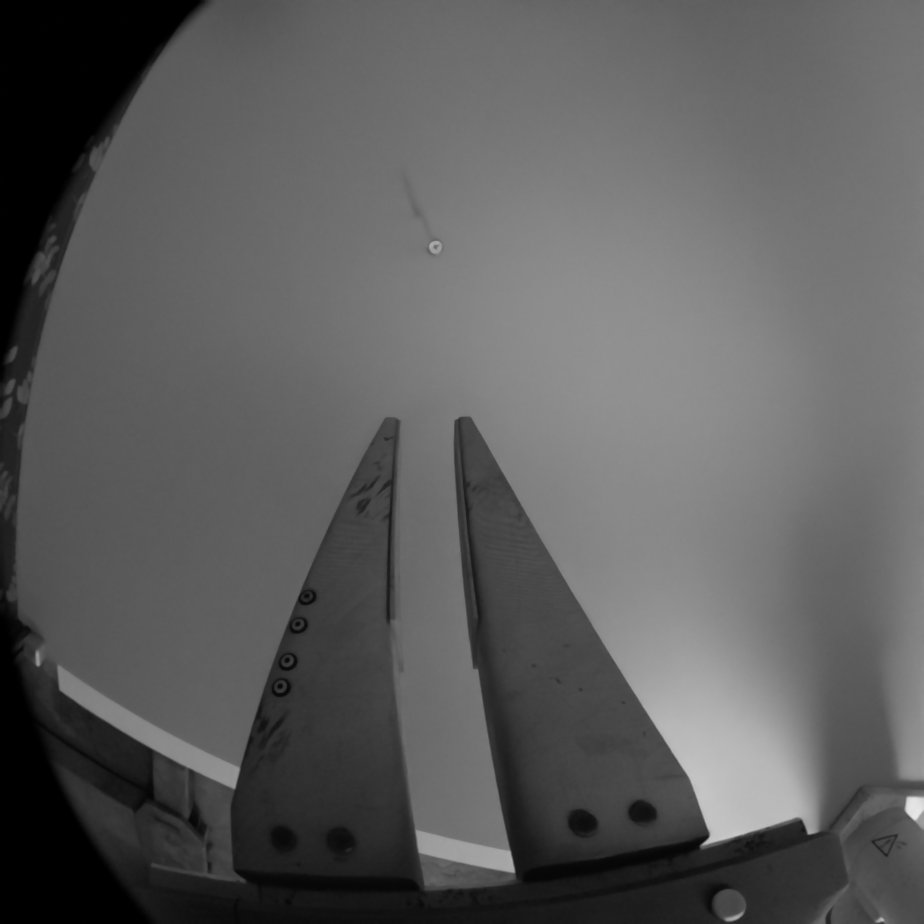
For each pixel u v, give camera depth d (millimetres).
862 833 510
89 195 200
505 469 340
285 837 68
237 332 269
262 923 53
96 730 902
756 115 322
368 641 104
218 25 197
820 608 436
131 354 246
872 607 453
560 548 362
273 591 314
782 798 490
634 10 280
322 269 277
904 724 514
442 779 382
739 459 381
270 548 307
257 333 274
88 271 217
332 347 291
